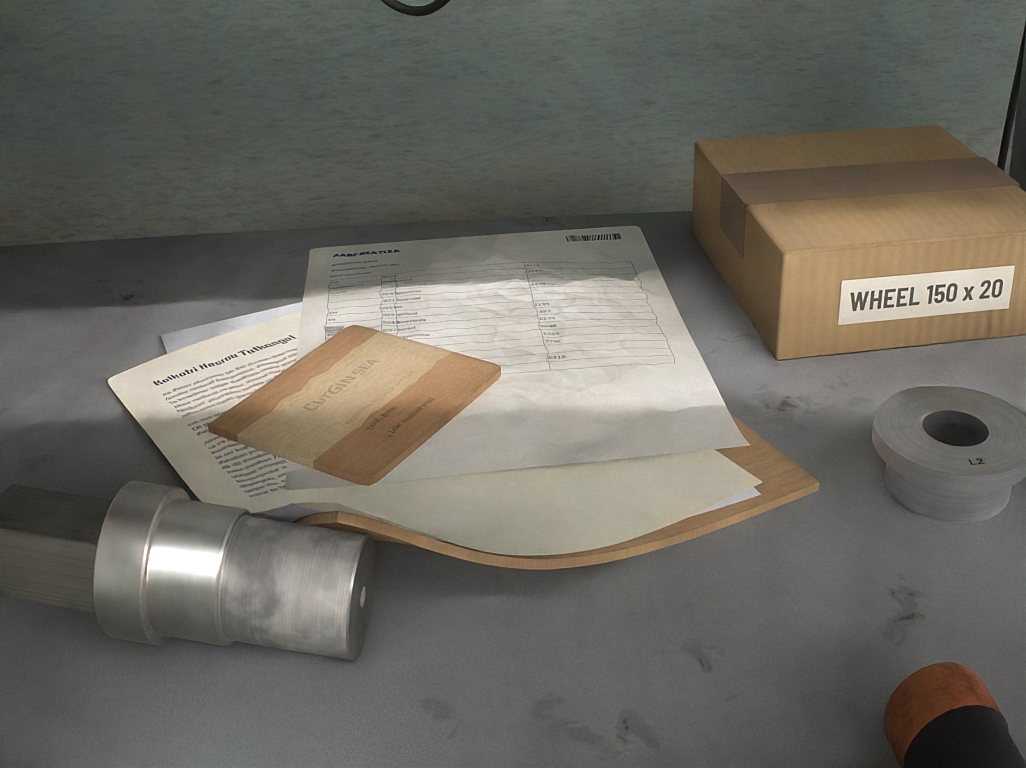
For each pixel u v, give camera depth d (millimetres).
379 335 690
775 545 537
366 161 959
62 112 929
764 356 678
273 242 827
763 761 432
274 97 933
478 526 534
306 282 768
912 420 564
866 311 666
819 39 932
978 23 931
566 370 659
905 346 681
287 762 437
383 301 734
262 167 957
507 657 482
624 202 984
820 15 924
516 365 665
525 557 504
